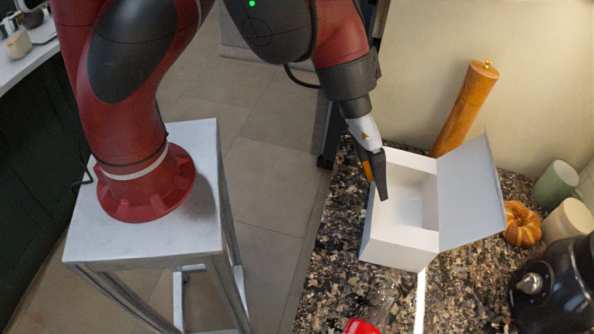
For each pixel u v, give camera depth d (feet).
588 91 1.510
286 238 4.942
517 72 1.618
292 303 4.195
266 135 6.598
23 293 3.563
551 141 1.860
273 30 0.899
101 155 1.387
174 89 7.584
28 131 3.314
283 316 4.050
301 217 5.245
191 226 1.691
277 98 7.552
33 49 3.107
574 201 1.589
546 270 1.165
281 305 4.162
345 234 1.693
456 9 1.488
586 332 1.228
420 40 1.682
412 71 1.838
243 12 0.875
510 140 1.969
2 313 3.091
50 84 3.504
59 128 3.890
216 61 8.666
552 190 1.767
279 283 4.397
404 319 1.364
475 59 1.656
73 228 1.576
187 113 6.940
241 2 0.849
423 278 1.522
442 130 1.875
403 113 2.077
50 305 3.603
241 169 5.889
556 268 1.129
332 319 1.357
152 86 1.236
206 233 1.671
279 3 0.840
